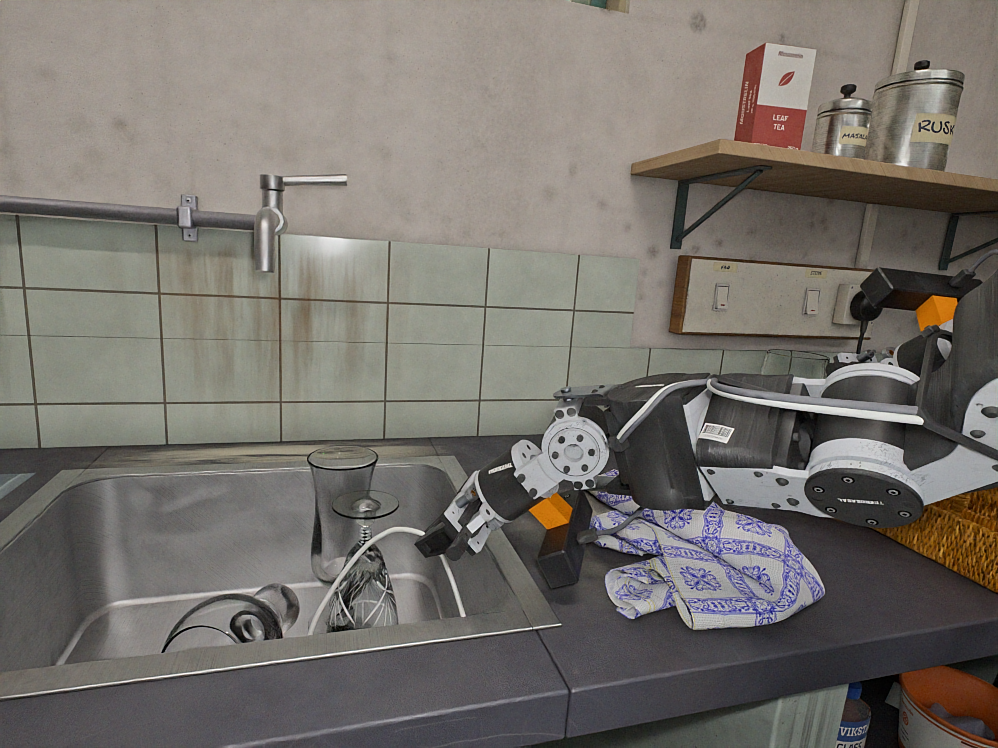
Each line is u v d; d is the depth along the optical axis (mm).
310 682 376
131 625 659
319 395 836
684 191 938
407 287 839
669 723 664
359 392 852
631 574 480
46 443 750
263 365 805
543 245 896
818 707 520
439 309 859
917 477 302
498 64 820
